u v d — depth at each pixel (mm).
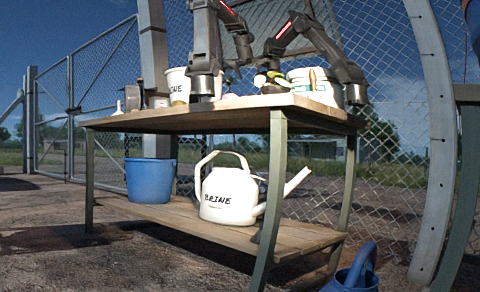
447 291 247
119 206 1472
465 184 233
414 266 707
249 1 1420
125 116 1255
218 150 1126
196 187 1241
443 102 548
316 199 2760
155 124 1408
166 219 1186
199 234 992
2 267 1211
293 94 577
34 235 1681
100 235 1679
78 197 2999
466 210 232
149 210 1368
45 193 3269
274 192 680
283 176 671
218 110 806
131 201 1598
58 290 1006
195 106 886
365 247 468
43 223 1959
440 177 615
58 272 1165
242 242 851
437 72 533
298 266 1070
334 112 654
